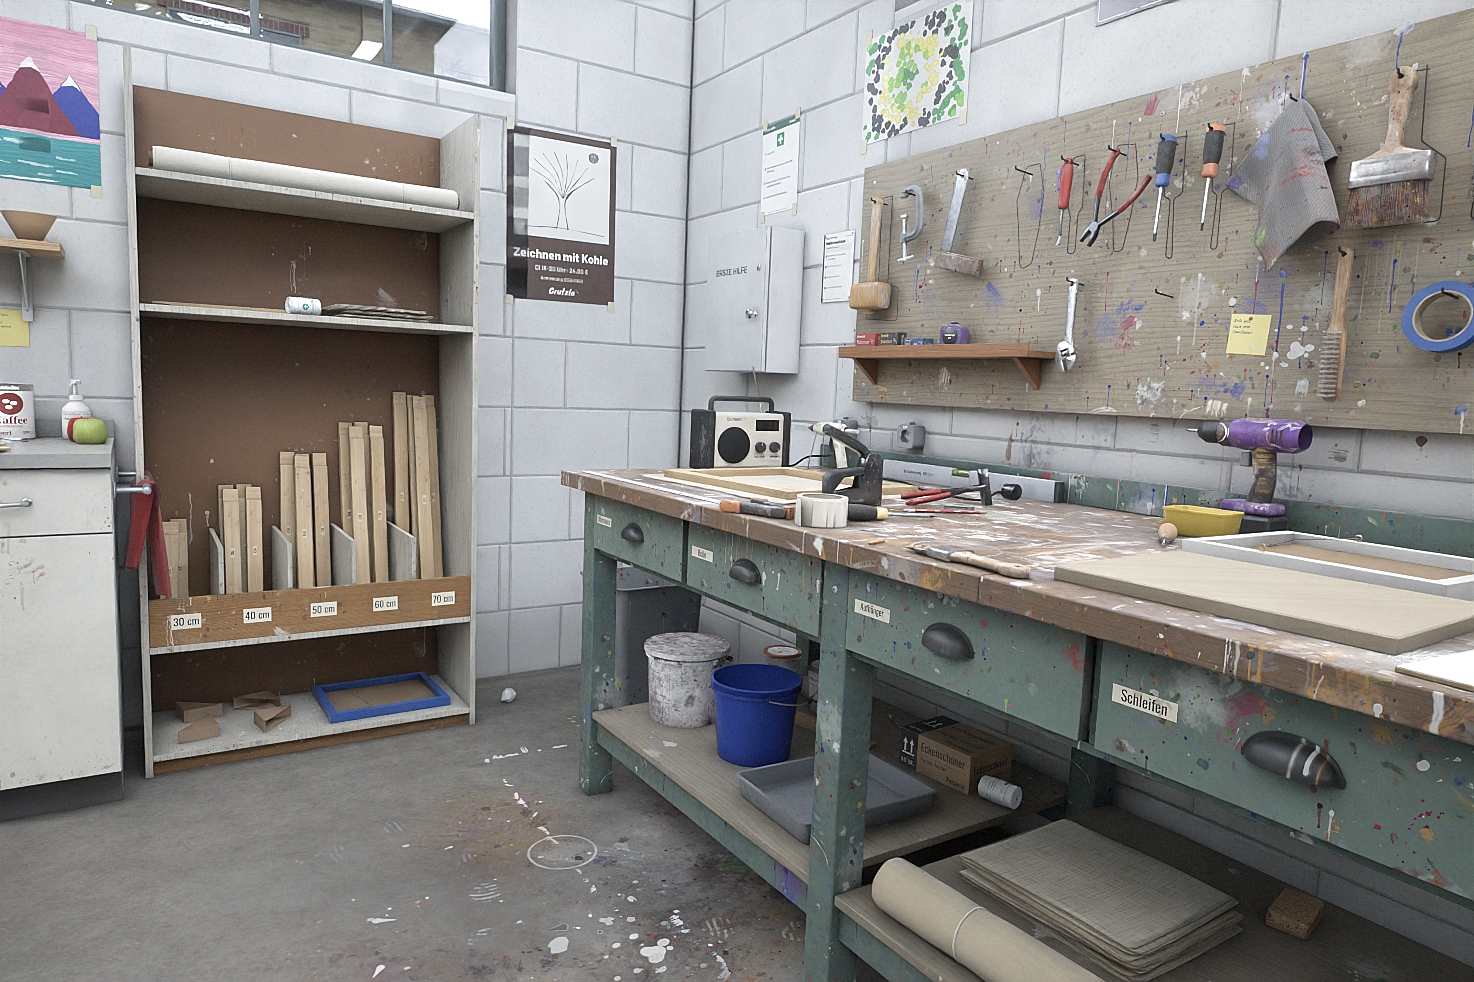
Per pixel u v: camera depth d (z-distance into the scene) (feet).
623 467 11.912
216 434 9.327
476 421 9.488
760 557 5.852
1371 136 5.289
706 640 8.263
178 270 8.992
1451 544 5.037
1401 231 5.177
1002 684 4.235
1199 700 3.448
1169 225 6.328
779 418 8.789
